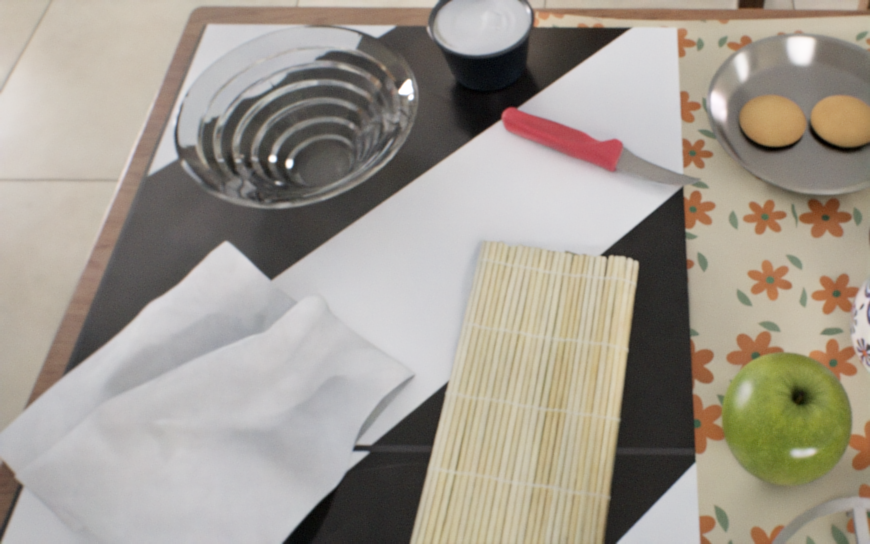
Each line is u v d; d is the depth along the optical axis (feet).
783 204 1.984
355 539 1.552
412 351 1.763
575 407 1.664
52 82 5.636
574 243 1.912
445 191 1.994
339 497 1.595
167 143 2.077
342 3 6.060
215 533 1.484
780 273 1.879
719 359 1.763
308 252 1.900
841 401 1.456
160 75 5.669
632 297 1.808
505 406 1.665
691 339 1.789
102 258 1.907
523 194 1.988
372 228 1.936
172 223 1.945
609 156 1.987
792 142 2.062
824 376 1.474
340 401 1.656
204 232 1.931
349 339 1.769
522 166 2.035
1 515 1.591
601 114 2.127
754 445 1.449
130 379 1.630
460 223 1.943
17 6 6.050
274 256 1.894
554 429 1.640
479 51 2.052
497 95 2.163
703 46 2.273
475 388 1.687
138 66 5.716
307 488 1.571
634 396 1.707
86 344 1.774
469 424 1.646
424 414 1.686
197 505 1.494
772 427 1.433
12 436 1.651
